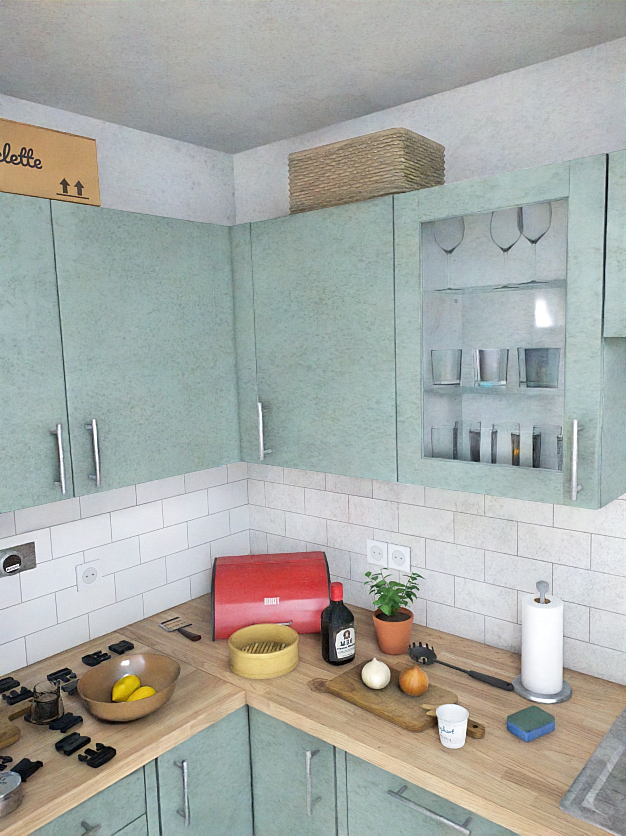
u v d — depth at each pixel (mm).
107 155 2055
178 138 2231
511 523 1891
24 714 1688
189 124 2093
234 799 1817
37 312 1566
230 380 2048
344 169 1765
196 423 1947
